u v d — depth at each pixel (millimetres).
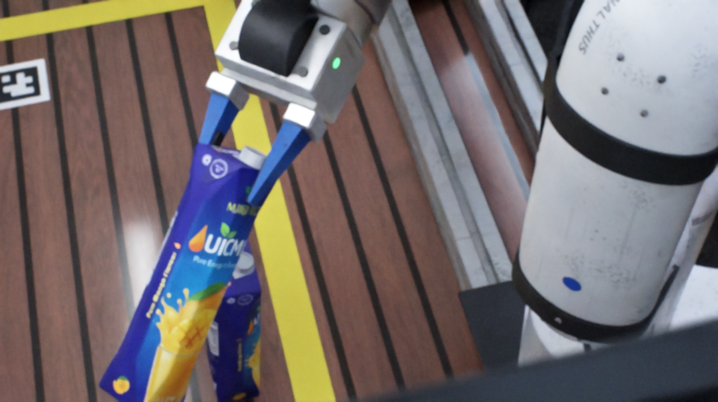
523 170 1073
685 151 493
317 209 1047
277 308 984
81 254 1019
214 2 1211
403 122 1094
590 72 489
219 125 671
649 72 468
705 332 149
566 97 511
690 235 656
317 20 652
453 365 950
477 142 1094
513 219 1039
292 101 660
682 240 649
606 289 586
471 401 143
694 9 458
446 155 1041
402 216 1042
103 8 1207
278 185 1064
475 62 1156
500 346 907
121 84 1142
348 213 1044
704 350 148
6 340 967
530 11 2344
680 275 739
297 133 653
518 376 146
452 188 1010
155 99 1130
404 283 998
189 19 1197
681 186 512
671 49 460
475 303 932
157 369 665
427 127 1052
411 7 1205
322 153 1087
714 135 489
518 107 1098
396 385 939
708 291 849
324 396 933
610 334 619
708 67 463
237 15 666
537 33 2306
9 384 942
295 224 1037
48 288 998
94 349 961
